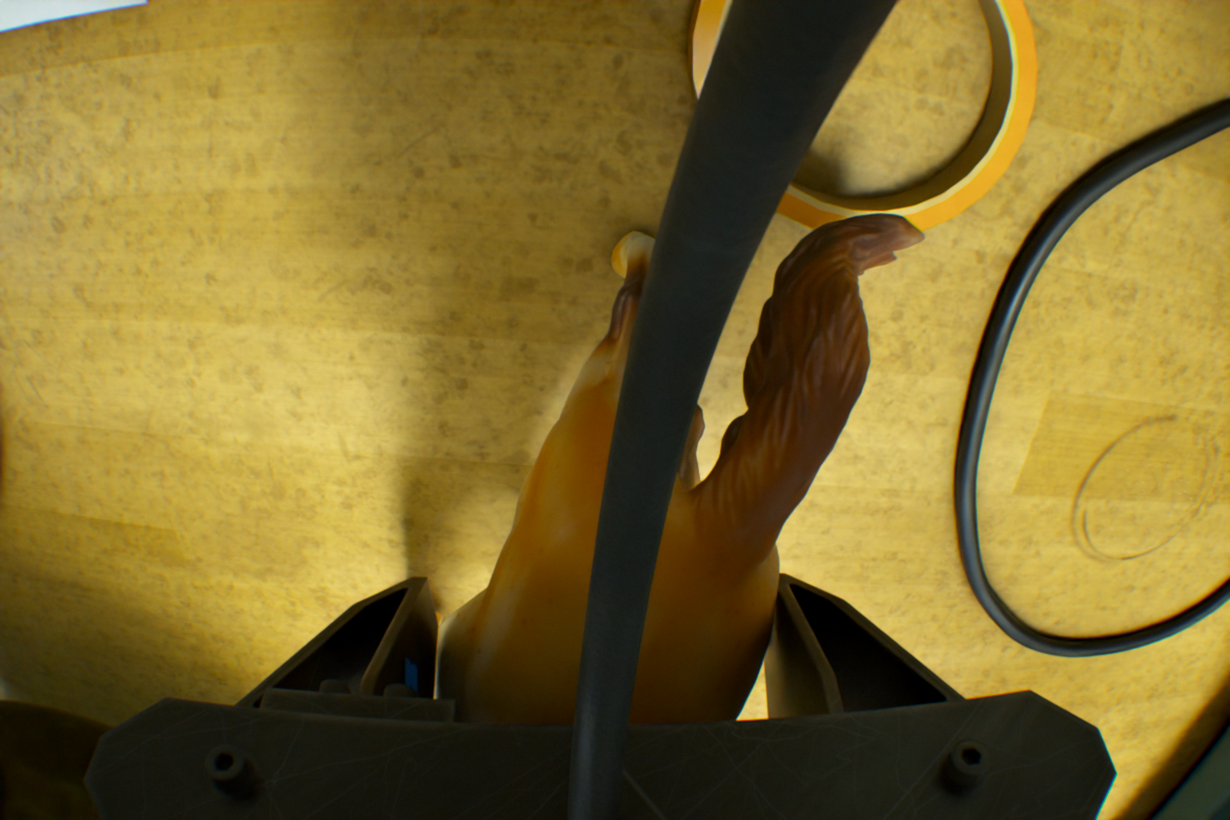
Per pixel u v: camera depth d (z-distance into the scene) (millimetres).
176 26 178
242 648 298
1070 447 249
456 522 263
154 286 218
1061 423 244
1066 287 218
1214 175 195
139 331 225
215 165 199
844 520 263
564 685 123
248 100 191
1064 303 221
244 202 206
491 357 232
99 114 188
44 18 169
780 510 122
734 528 121
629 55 188
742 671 131
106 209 204
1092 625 296
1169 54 177
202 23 178
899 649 125
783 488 122
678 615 122
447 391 237
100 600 288
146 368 232
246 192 204
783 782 73
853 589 279
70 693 324
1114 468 253
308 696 85
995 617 280
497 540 266
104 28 175
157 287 218
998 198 205
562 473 134
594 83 192
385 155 201
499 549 268
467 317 225
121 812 66
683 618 122
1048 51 181
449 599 281
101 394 237
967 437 239
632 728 79
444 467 251
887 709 79
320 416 242
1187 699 334
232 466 252
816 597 138
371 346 230
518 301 223
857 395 131
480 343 229
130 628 296
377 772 73
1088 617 293
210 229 209
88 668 312
